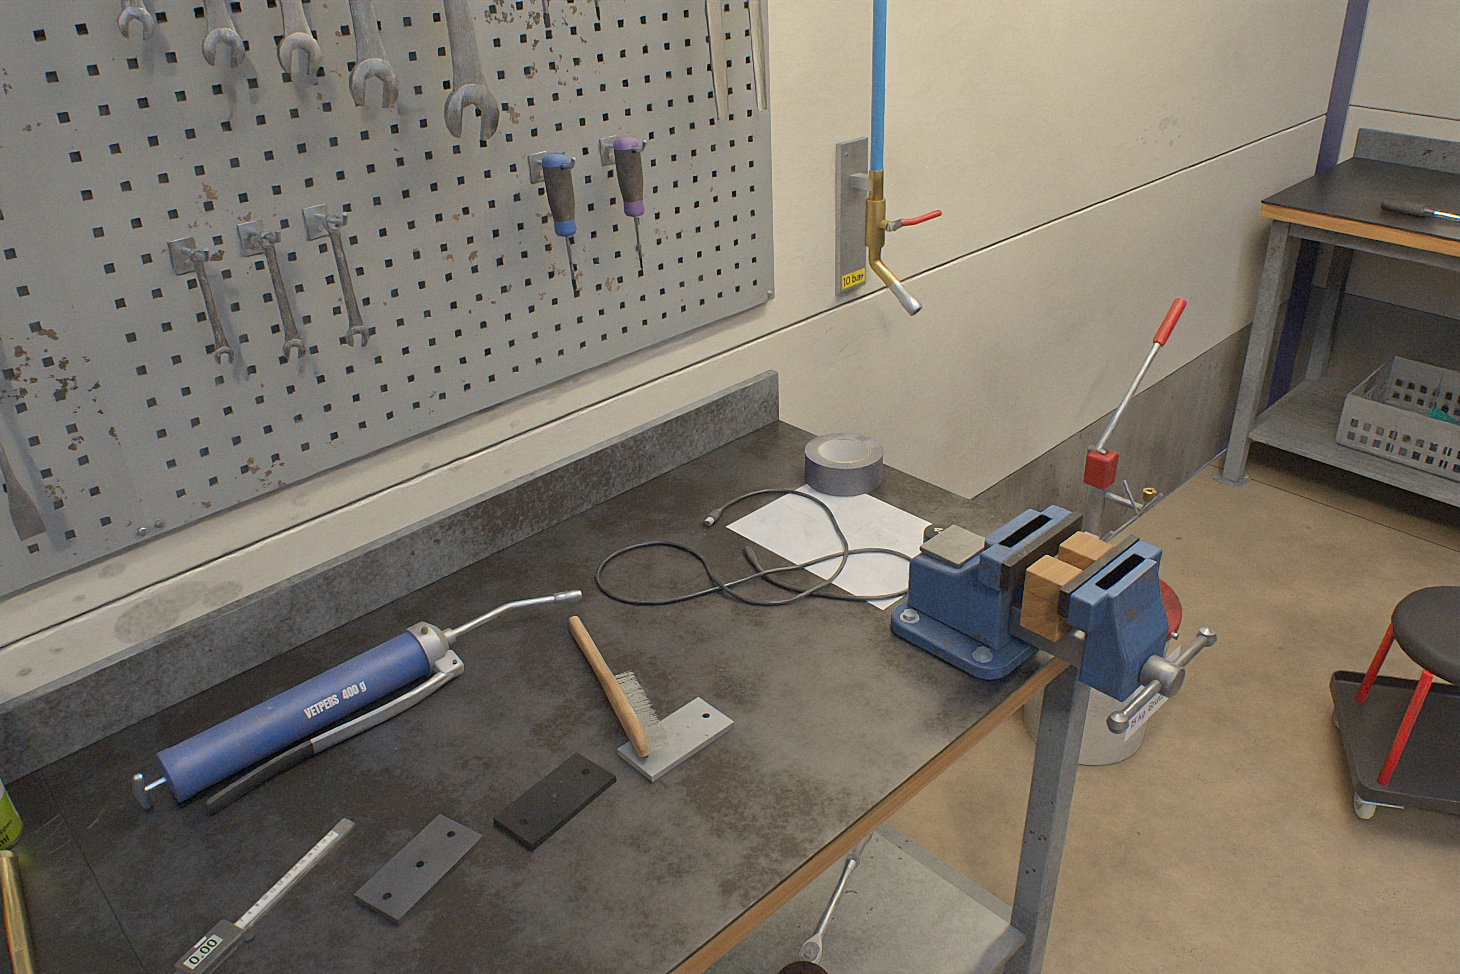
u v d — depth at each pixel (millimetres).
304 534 1370
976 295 2241
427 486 1475
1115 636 1160
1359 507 3262
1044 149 2234
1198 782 2327
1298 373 3805
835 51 1725
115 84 1038
